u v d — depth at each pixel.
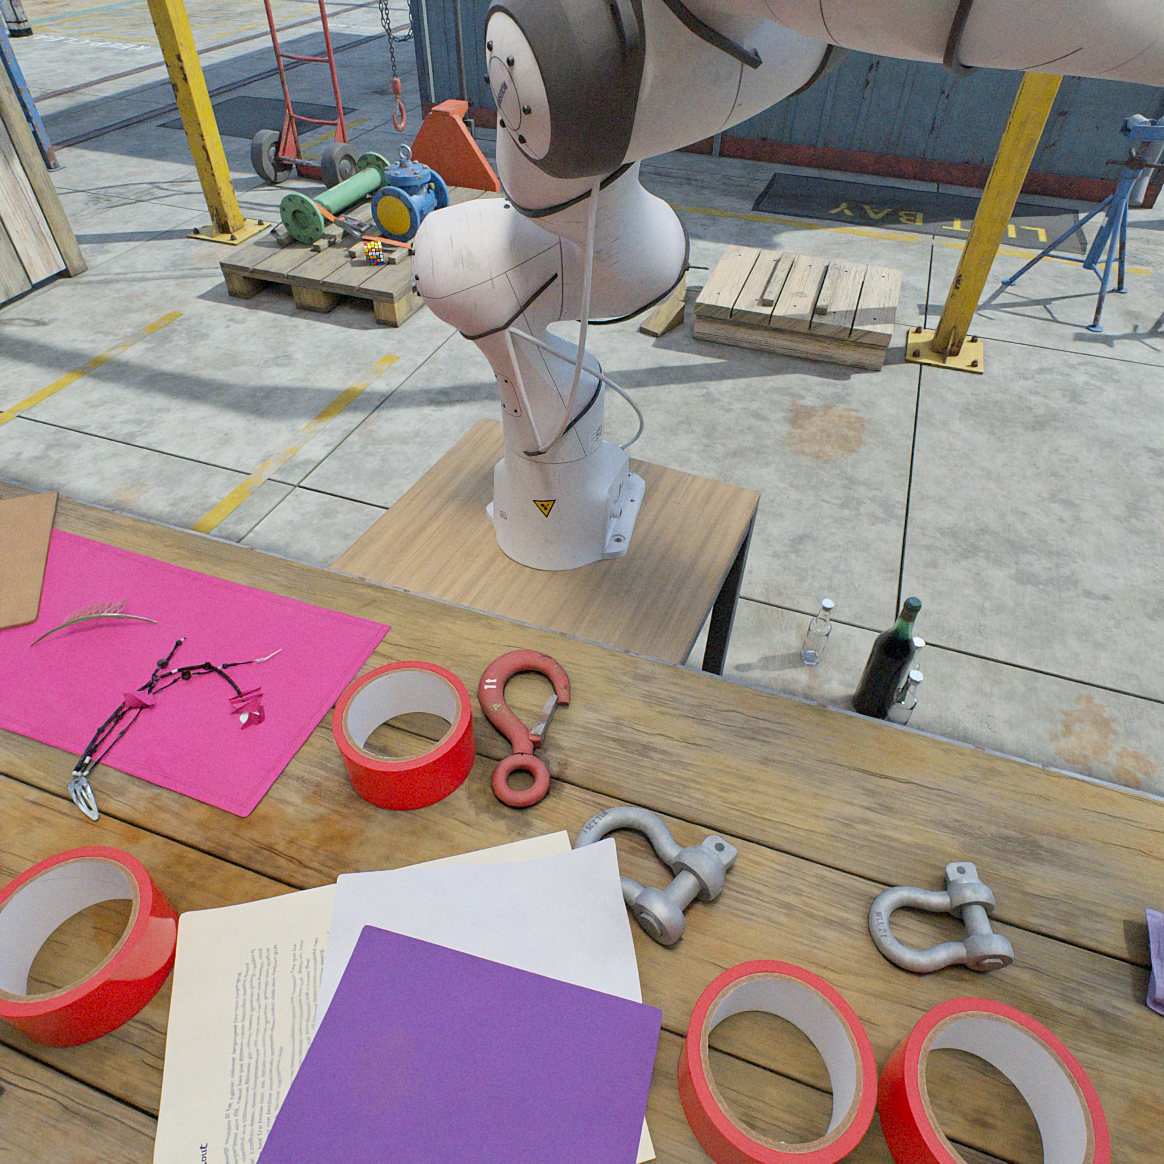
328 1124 0.466
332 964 0.535
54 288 3.359
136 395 2.755
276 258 3.268
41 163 3.191
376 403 2.745
